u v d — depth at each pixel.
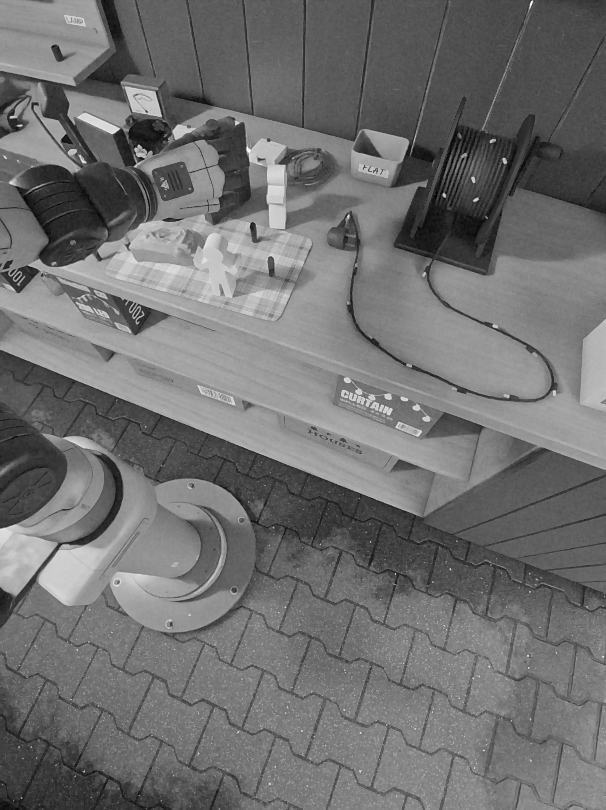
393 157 0.823
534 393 0.627
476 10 0.612
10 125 0.859
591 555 0.987
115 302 1.009
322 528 1.411
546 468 0.701
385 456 1.254
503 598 1.325
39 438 0.479
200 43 0.812
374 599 1.321
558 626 1.291
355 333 0.666
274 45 0.766
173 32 0.809
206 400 1.471
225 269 0.627
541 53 0.627
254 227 0.707
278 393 1.075
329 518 1.425
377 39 0.697
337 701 1.202
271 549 1.380
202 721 1.175
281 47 0.765
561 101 0.671
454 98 0.732
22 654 1.234
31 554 0.614
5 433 0.455
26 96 0.920
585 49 0.600
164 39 0.828
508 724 1.179
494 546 1.235
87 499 0.574
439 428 1.042
